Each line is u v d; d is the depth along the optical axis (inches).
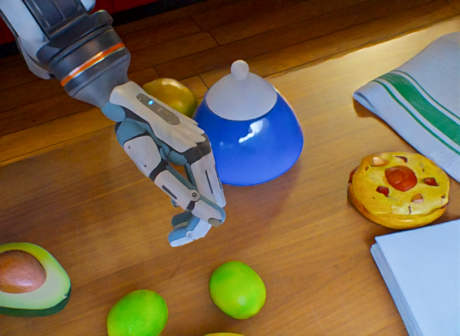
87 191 30.54
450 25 38.10
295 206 29.23
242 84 28.60
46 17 20.85
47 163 31.96
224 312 24.86
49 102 85.45
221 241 28.10
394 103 33.11
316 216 28.77
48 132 81.41
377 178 28.81
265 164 29.22
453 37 34.92
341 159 31.09
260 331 25.03
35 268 25.02
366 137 32.03
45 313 24.54
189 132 22.00
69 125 82.11
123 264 27.54
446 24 38.19
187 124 22.71
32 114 83.96
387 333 24.68
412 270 25.50
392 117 32.56
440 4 96.28
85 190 30.59
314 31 93.26
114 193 30.36
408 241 26.51
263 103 28.78
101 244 28.34
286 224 28.55
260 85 28.96
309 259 27.21
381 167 29.27
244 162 29.03
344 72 35.61
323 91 34.60
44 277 25.16
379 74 35.33
